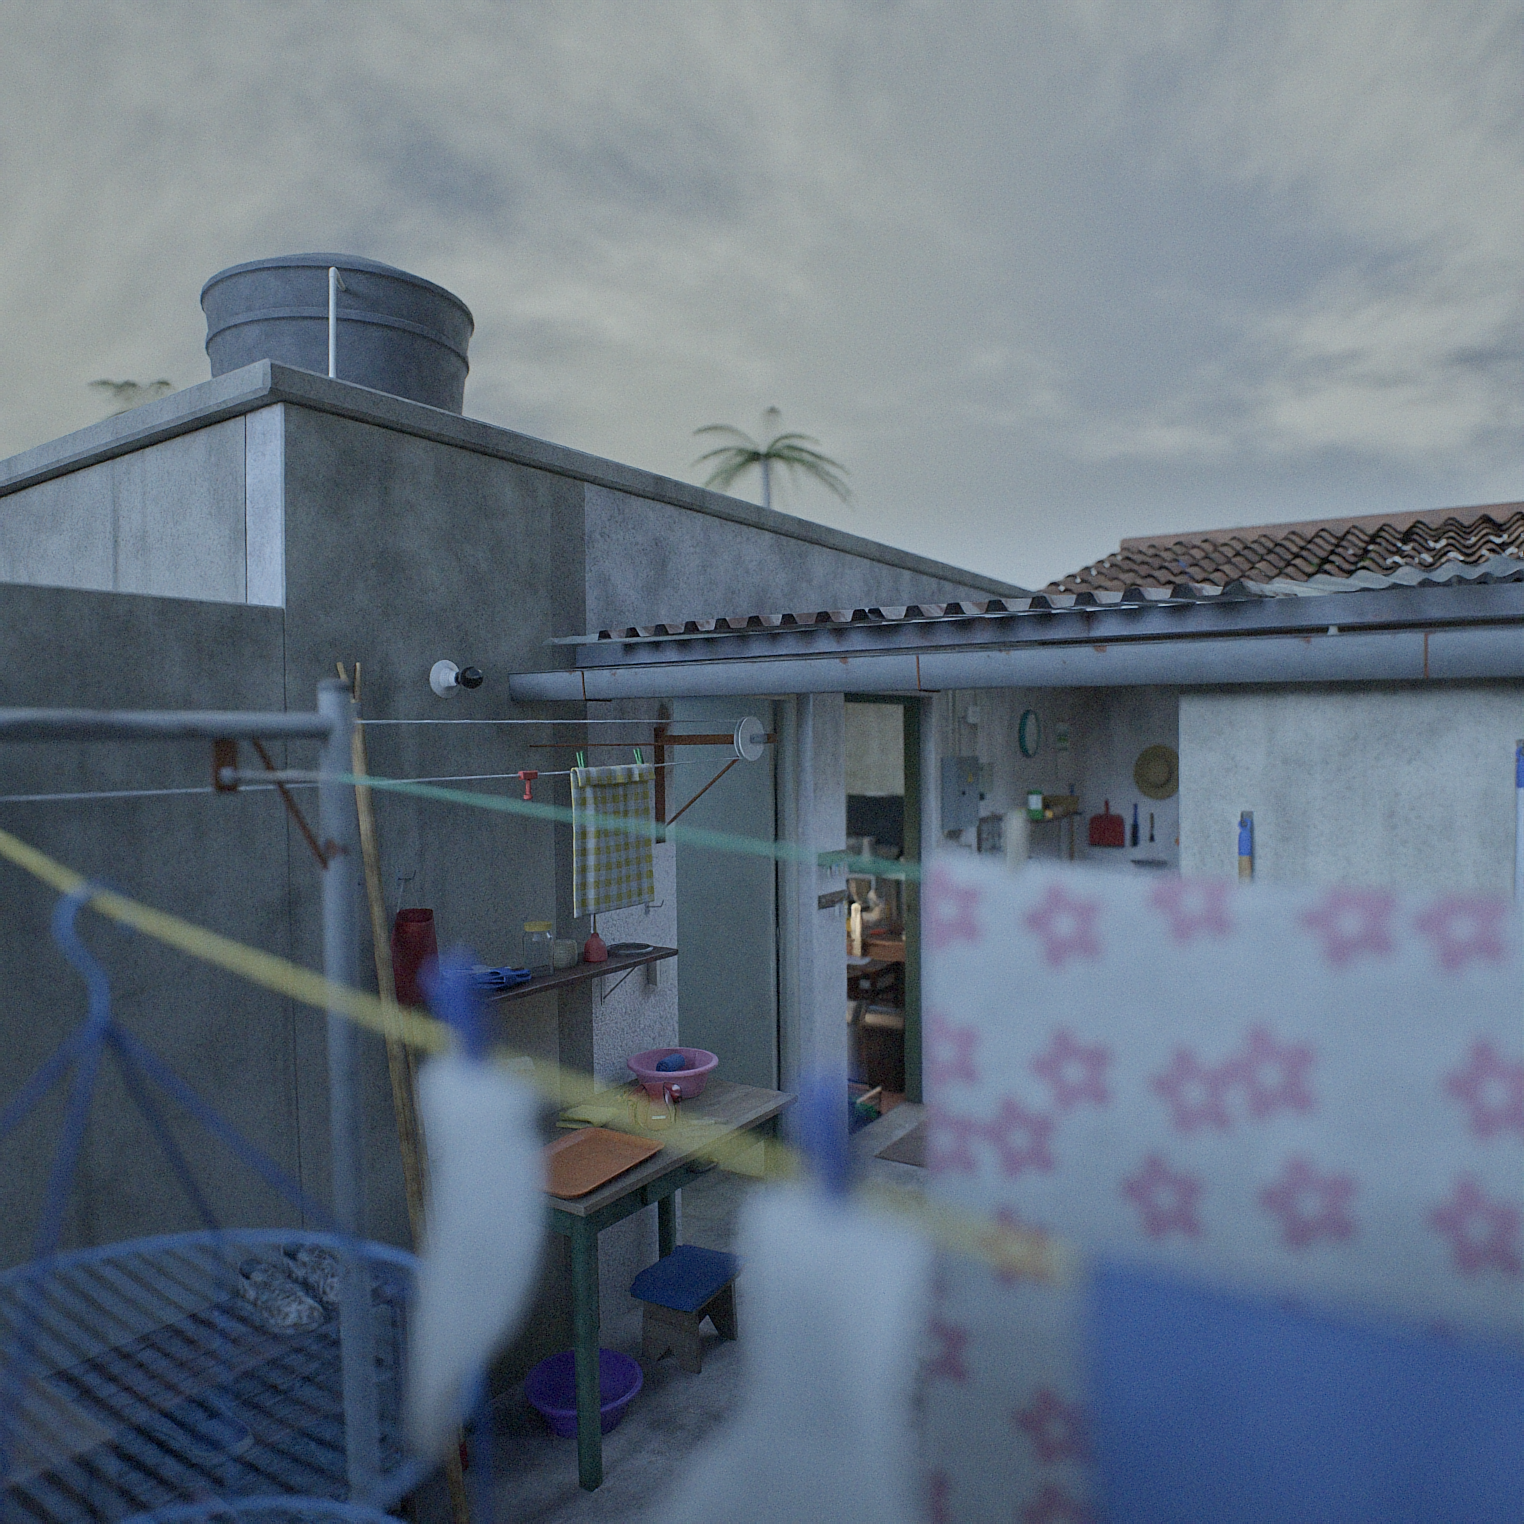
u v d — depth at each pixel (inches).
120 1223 84.80
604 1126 121.28
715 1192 174.21
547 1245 125.35
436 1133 20.31
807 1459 16.16
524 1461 107.30
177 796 89.23
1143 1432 12.78
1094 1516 13.06
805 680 99.84
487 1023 19.79
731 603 156.08
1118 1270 13.48
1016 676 88.98
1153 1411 12.75
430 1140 111.28
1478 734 76.83
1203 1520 12.32
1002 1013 30.58
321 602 100.65
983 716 234.78
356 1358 57.48
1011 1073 30.51
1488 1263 24.29
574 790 105.68
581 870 106.69
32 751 79.71
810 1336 15.90
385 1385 106.10
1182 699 88.22
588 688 114.18
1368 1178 25.75
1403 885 79.75
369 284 156.83
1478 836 76.98
